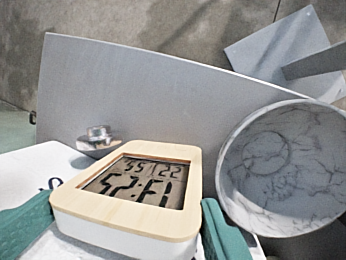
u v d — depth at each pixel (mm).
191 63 171
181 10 937
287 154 164
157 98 187
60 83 212
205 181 195
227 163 158
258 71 906
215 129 180
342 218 122
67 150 215
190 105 180
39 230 74
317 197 130
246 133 158
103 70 194
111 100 200
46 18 1144
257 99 164
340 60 460
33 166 158
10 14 1217
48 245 91
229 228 63
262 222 138
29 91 1324
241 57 911
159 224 69
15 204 108
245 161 176
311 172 143
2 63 1347
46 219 79
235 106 170
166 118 189
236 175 166
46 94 221
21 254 79
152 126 195
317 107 106
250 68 913
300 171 151
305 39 809
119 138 176
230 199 145
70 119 220
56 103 220
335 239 172
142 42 1029
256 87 162
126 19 1018
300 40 817
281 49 852
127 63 186
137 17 1001
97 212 74
